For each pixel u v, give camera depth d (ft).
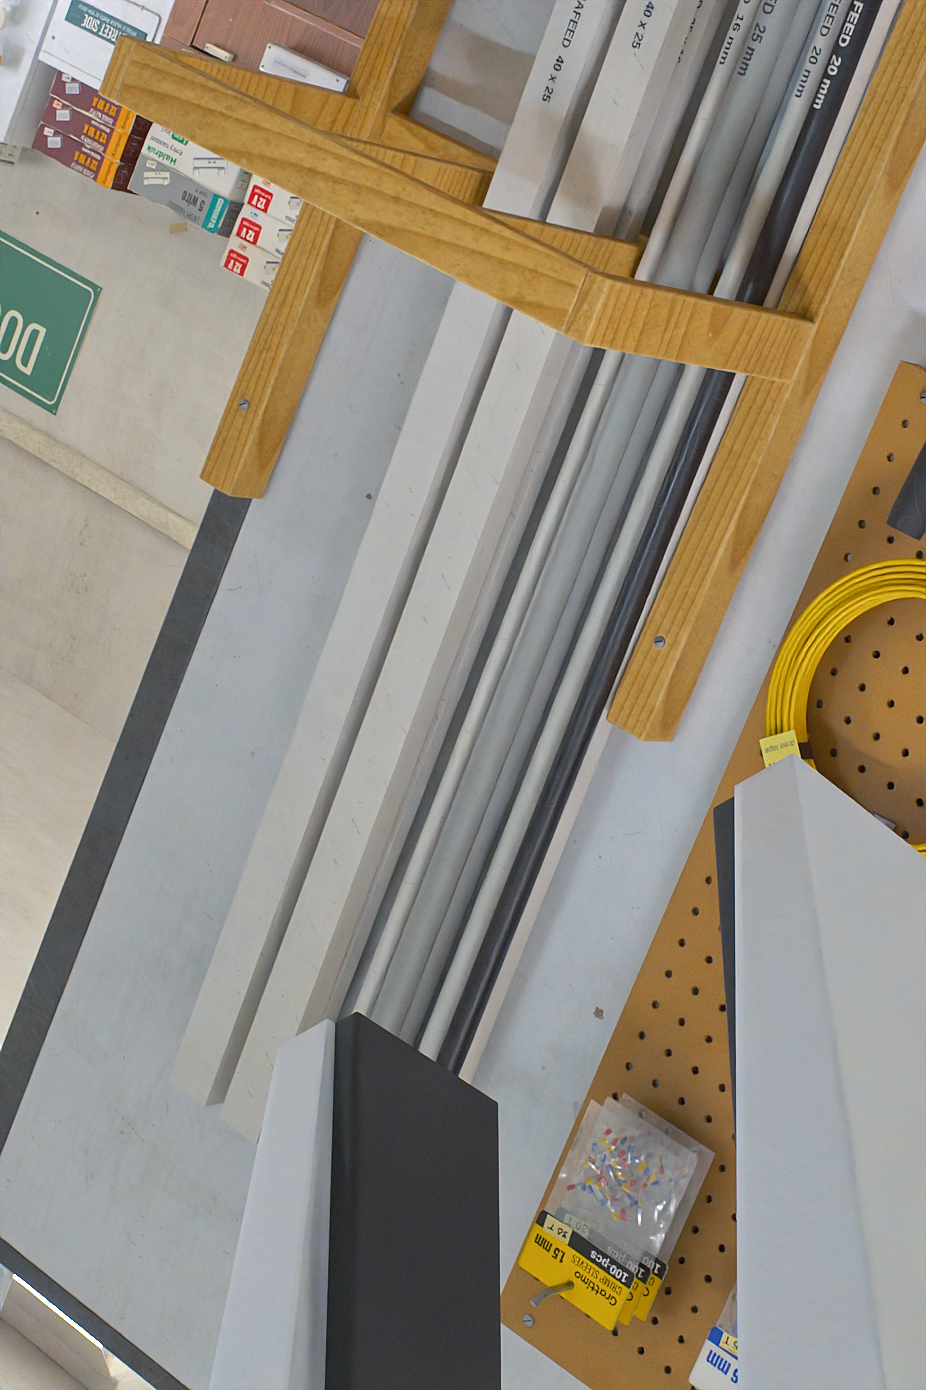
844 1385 0.482
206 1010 8.660
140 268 20.678
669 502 7.841
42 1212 9.203
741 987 0.552
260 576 8.815
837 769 7.720
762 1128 0.528
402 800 8.395
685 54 7.895
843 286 7.709
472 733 8.214
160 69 7.746
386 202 7.361
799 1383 0.489
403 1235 0.608
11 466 21.260
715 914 7.898
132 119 20.115
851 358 7.814
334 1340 0.585
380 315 8.608
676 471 7.825
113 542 20.752
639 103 7.819
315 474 8.717
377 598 8.304
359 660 8.341
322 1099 0.620
